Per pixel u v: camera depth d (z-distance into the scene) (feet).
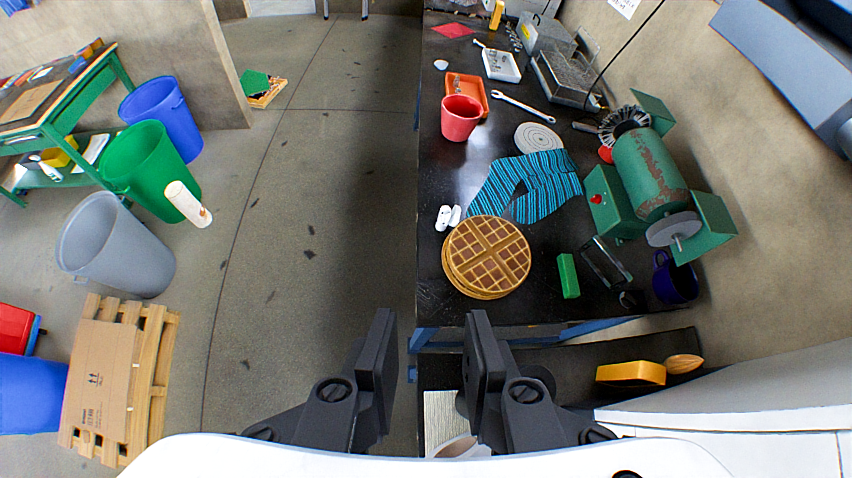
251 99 5.890
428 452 1.343
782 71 0.793
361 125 5.946
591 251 2.139
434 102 2.662
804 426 0.340
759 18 0.823
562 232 2.174
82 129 4.172
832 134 0.683
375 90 6.608
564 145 2.693
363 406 0.217
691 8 1.770
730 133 1.684
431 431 1.401
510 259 1.842
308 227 4.656
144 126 3.297
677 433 0.742
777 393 0.539
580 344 1.772
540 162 2.451
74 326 2.882
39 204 3.543
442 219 1.887
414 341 3.138
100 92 2.948
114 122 4.352
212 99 4.588
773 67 0.836
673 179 1.597
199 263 3.999
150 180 3.189
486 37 3.647
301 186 5.003
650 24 2.342
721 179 1.819
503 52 3.301
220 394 3.205
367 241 4.720
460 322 1.730
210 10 3.144
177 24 3.038
